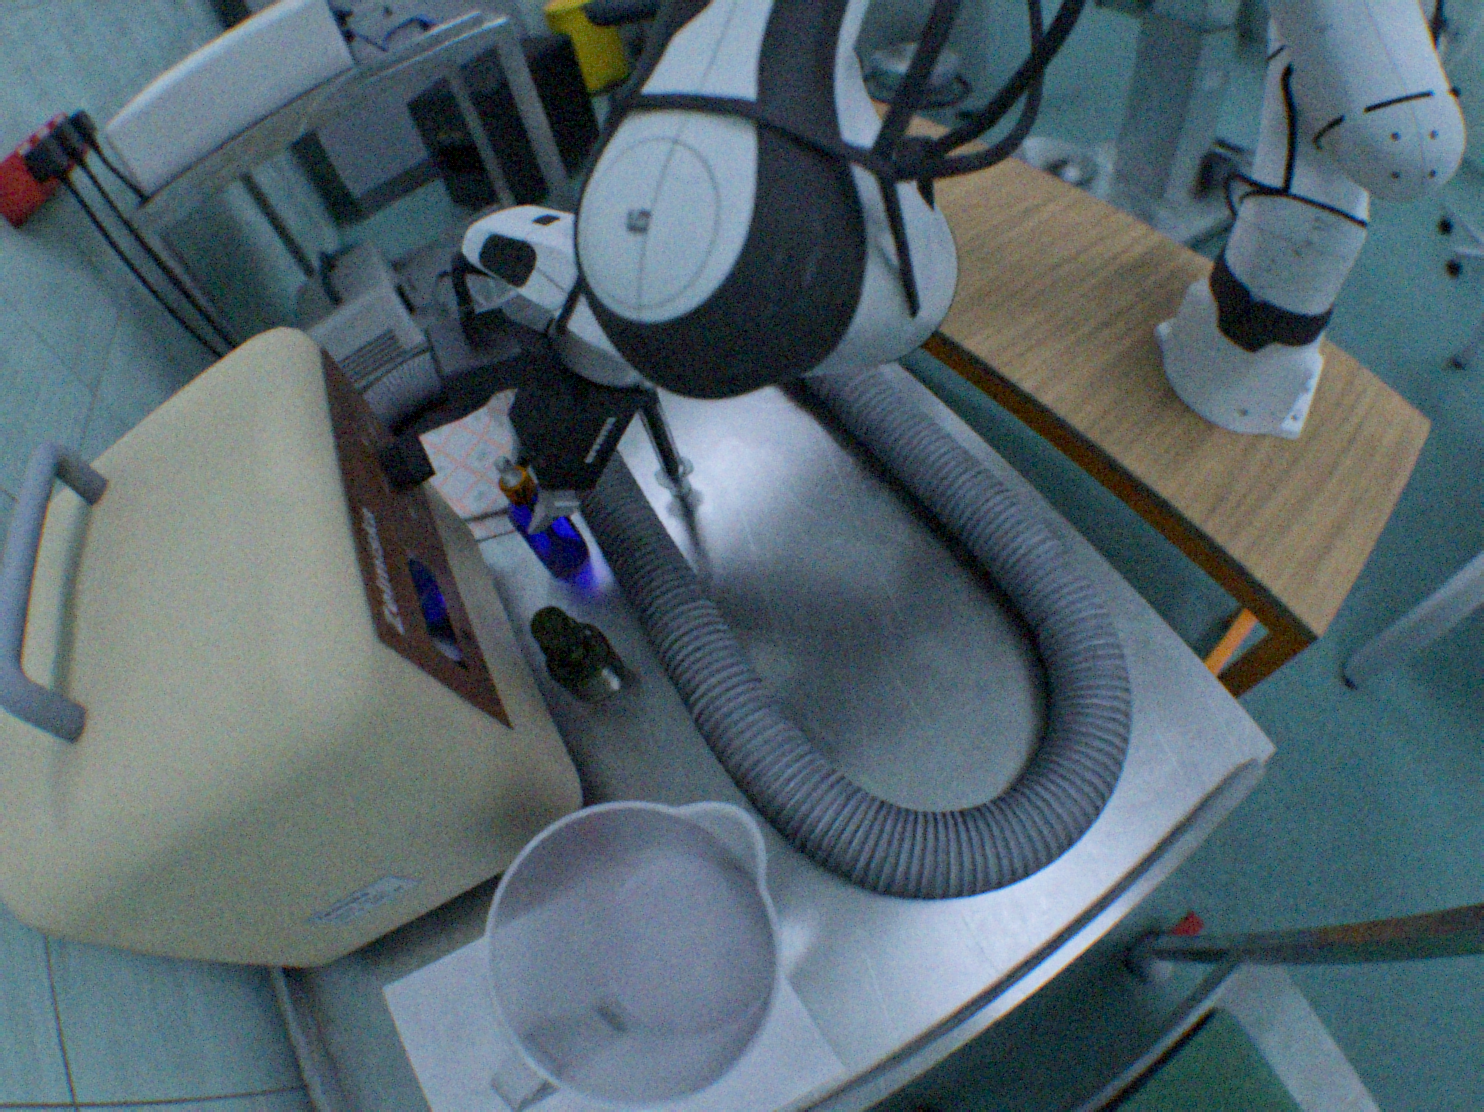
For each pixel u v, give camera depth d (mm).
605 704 424
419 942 354
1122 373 599
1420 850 697
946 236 255
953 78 1558
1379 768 787
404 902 305
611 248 177
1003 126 1905
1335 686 876
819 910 340
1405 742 793
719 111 155
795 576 452
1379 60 225
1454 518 965
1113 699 328
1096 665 339
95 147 459
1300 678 899
